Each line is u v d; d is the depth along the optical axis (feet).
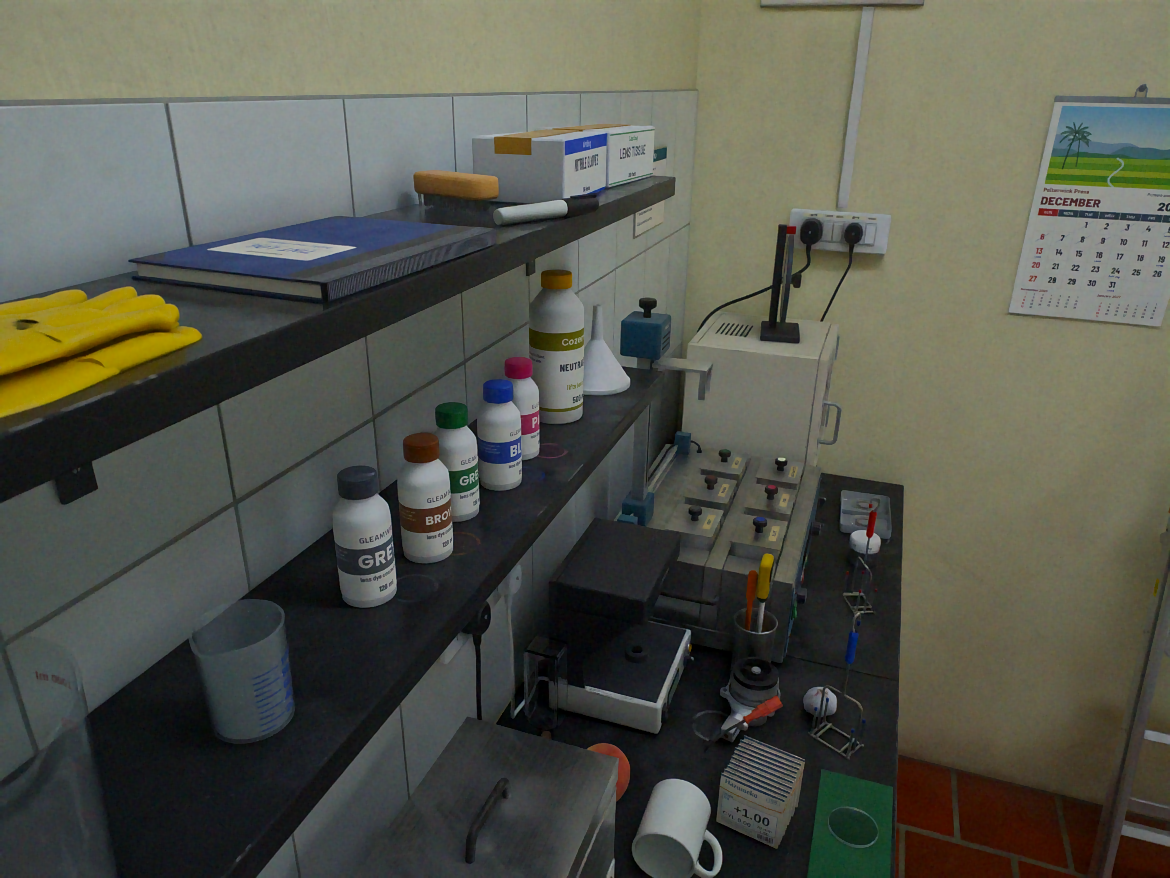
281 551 2.428
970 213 6.050
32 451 1.020
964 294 6.266
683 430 6.203
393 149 2.661
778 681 4.360
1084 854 6.972
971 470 6.738
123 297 1.431
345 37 2.395
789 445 5.967
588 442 3.304
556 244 2.529
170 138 1.855
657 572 4.117
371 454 2.803
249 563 2.304
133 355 1.216
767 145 6.340
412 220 2.495
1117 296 5.918
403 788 3.406
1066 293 6.018
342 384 2.589
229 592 2.248
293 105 2.198
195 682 1.966
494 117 3.278
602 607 3.991
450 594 2.317
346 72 2.422
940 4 5.642
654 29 5.146
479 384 3.508
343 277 1.602
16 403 1.054
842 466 7.090
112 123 1.707
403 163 2.727
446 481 2.406
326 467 2.574
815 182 6.323
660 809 3.458
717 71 6.264
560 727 4.255
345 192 2.460
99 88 1.695
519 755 3.024
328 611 2.234
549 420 3.459
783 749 4.139
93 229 1.702
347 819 3.019
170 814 1.615
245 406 2.196
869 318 6.562
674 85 5.768
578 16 3.985
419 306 1.828
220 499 2.162
